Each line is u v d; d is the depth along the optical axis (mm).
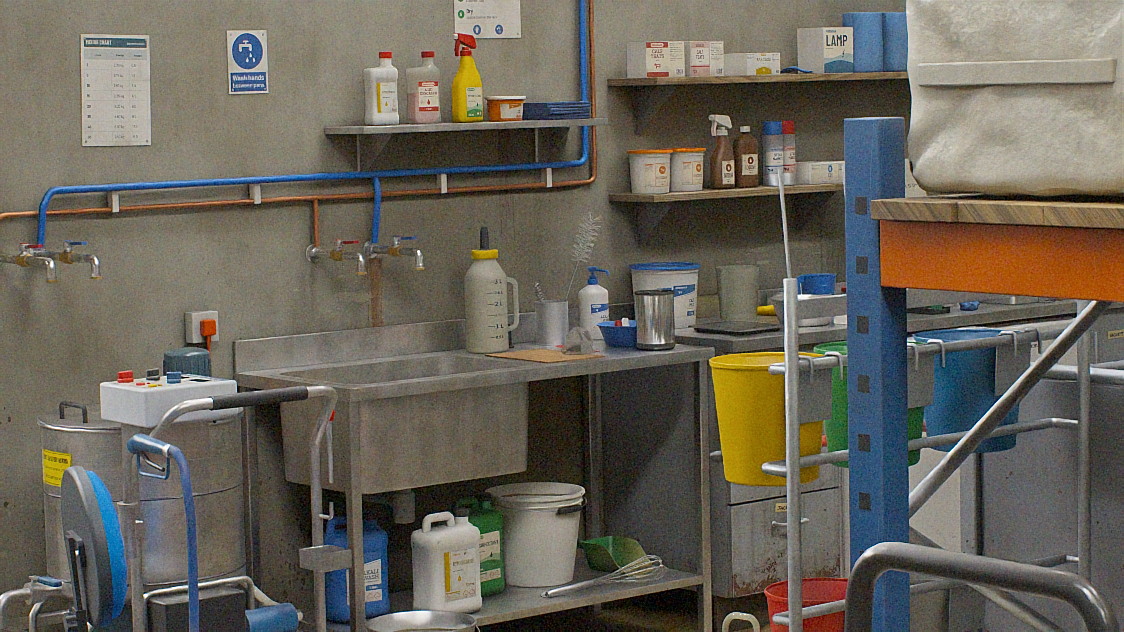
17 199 6660
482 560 7239
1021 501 5759
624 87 7954
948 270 3057
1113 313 8602
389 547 7482
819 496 7761
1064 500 5659
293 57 7175
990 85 3010
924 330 8114
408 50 7425
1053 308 8364
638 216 8006
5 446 6678
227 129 7052
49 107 6703
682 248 8145
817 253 8530
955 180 3073
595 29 7866
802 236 8481
